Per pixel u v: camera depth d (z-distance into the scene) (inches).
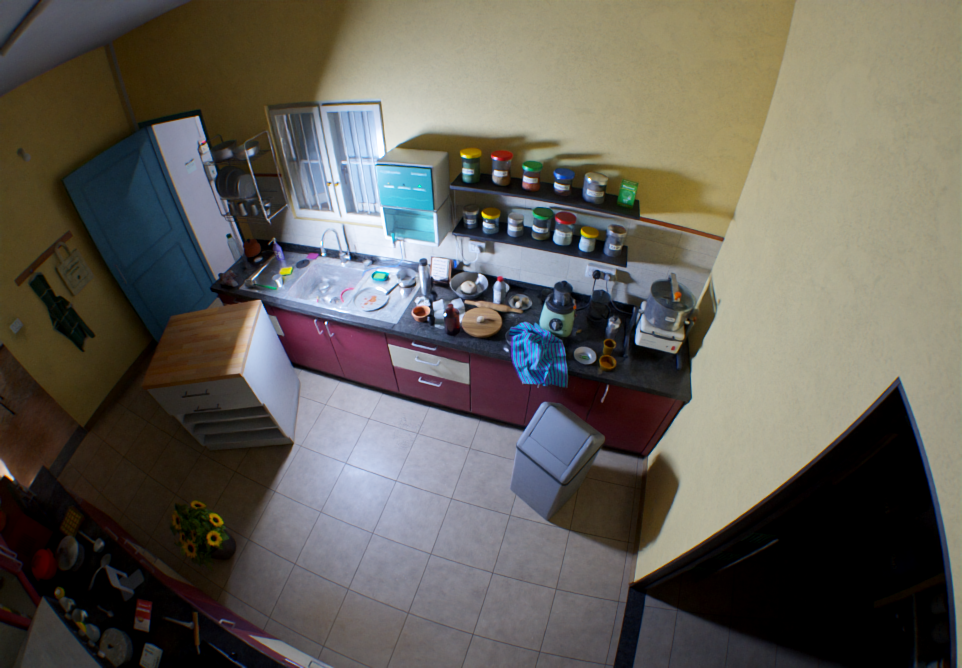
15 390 118.94
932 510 65.74
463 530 95.73
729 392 62.05
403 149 84.61
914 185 21.35
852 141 31.02
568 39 59.27
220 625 49.76
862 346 29.17
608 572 87.09
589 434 76.69
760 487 43.75
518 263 100.30
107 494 93.94
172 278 130.50
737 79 53.51
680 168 70.18
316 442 112.16
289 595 82.22
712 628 74.26
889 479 89.84
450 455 110.14
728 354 65.92
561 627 78.73
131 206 103.85
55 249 84.32
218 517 80.59
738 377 59.62
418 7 61.02
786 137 48.66
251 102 84.80
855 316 30.93
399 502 100.64
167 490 97.95
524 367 89.81
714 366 71.84
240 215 102.69
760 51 48.02
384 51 69.41
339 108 82.06
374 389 125.29
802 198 44.09
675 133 65.55
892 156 24.12
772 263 52.92
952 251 17.14
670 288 84.41
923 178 19.98
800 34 39.55
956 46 11.49
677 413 88.89
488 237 88.39
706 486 61.39
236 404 91.37
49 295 85.30
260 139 93.03
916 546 60.71
